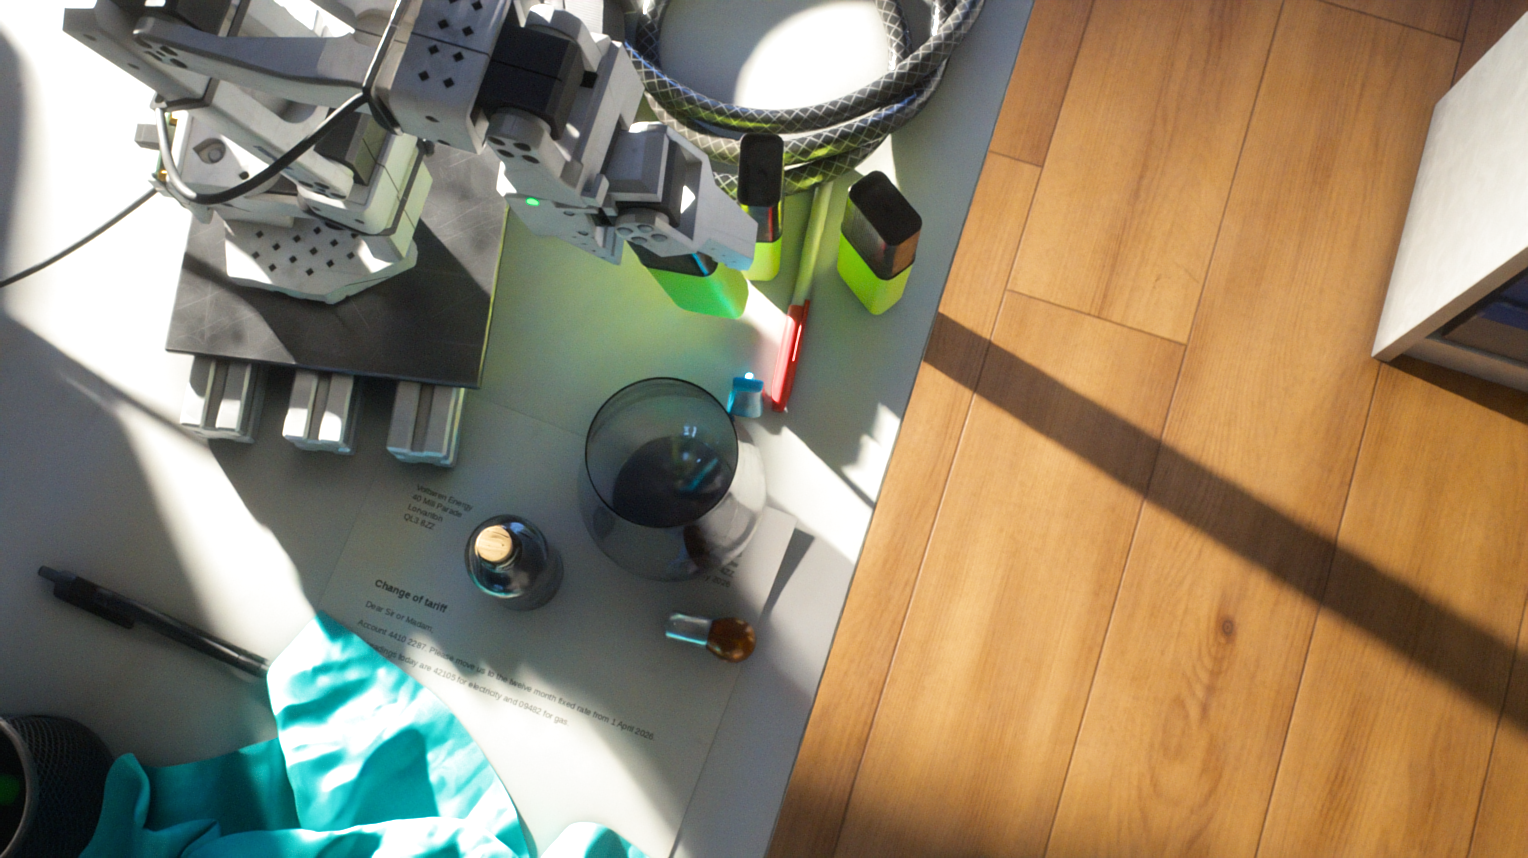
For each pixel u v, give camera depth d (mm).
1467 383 1601
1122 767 1524
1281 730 1531
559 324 849
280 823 782
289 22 649
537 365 844
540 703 808
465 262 817
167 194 773
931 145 869
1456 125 1565
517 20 585
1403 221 1635
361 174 697
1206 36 1676
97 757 786
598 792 799
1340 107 1660
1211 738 1530
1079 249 1629
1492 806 1517
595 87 596
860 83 877
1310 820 1514
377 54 556
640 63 849
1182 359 1605
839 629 1550
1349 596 1557
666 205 637
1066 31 1677
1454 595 1558
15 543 825
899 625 1551
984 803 1517
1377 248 1629
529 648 814
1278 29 1678
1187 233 1632
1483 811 1516
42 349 846
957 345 1608
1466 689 1539
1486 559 1565
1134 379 1601
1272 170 1646
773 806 798
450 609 818
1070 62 1670
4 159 867
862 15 885
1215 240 1631
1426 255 1529
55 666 812
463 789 798
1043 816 1515
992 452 1586
